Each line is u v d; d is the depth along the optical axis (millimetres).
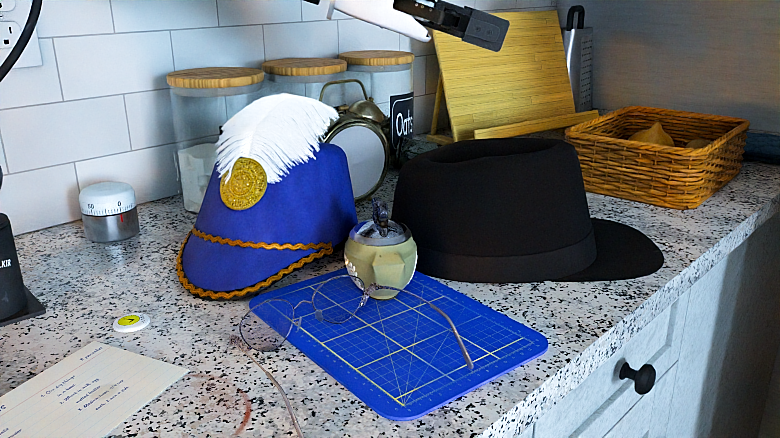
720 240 777
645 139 1050
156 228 821
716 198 923
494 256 657
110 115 847
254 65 989
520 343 553
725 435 1220
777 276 1227
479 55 1196
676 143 1106
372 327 579
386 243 603
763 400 1440
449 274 672
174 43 888
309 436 447
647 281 672
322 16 1061
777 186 975
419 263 688
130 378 507
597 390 696
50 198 817
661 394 847
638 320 631
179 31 889
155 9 858
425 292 643
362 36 1135
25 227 803
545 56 1288
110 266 713
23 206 796
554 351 547
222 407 477
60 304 630
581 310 614
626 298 637
